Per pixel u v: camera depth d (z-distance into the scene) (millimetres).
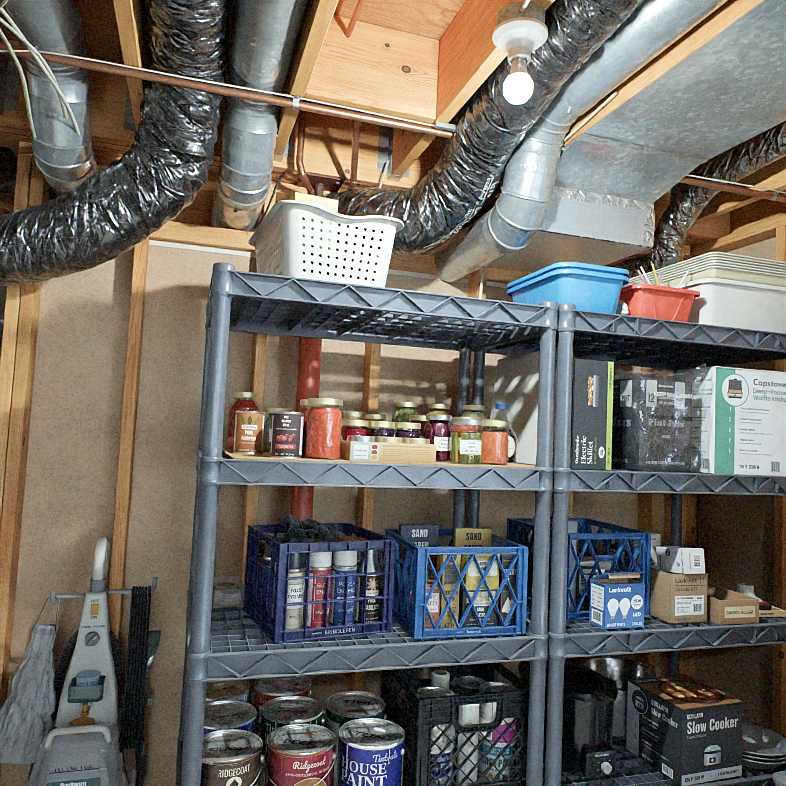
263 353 2236
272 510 2307
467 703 1688
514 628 1725
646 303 1909
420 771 1641
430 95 1821
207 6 1393
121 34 1487
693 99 1648
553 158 1900
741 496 2589
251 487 2202
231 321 2087
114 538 2068
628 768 1918
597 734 1850
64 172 1865
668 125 1788
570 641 1743
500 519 2569
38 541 2083
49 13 1456
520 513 2596
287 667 1518
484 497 2553
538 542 1728
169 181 1769
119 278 2194
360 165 2244
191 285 2262
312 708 1789
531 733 1698
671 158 1986
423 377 2502
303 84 1667
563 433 1760
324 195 2311
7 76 1927
